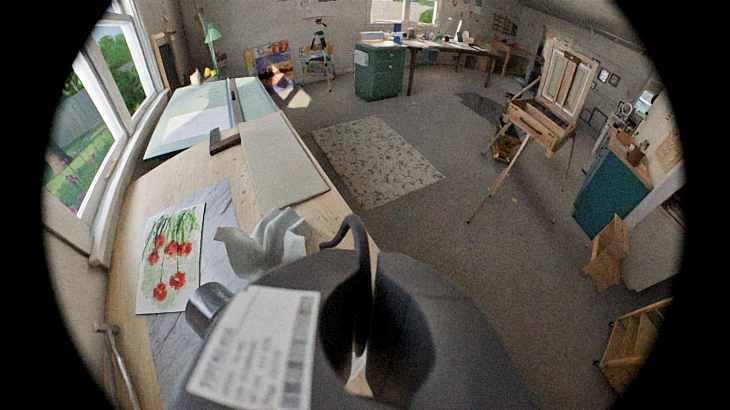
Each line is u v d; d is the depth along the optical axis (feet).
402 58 7.522
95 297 0.714
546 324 3.325
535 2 8.117
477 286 4.075
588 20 6.030
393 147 6.729
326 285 0.201
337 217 1.432
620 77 7.346
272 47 7.958
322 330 0.170
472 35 12.641
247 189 1.562
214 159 1.793
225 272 1.143
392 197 5.485
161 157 1.866
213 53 3.476
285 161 1.731
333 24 8.565
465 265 4.385
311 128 7.323
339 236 0.646
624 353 1.807
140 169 2.040
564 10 6.867
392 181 5.823
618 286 3.469
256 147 1.821
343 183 5.735
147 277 1.003
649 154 3.209
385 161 6.306
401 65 7.756
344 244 1.314
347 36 9.427
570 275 4.001
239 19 6.109
